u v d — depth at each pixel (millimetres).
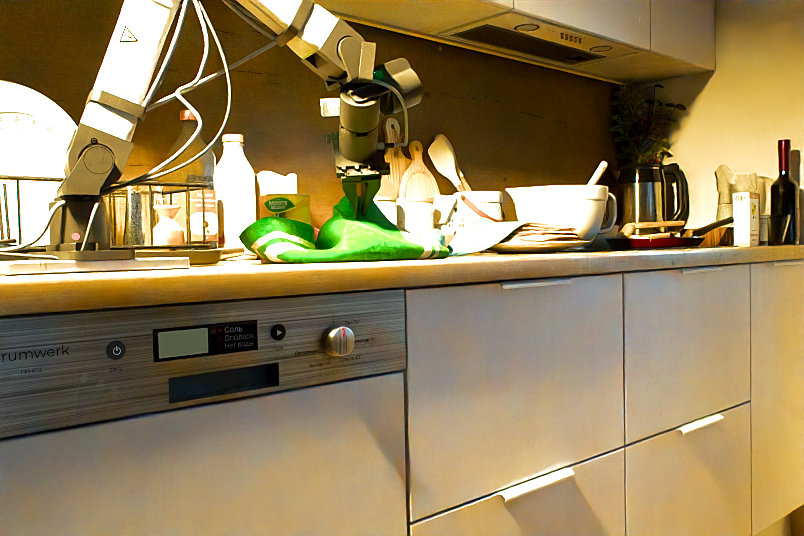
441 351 1181
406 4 1676
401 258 1117
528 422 1330
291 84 1668
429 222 1742
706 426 1785
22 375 769
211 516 916
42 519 785
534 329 1339
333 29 1024
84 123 877
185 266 886
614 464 1519
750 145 2327
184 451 891
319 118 1720
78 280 787
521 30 1884
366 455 1080
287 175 1604
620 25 2018
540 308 1350
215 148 1545
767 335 2014
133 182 924
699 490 1765
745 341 1923
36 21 1312
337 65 1028
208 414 912
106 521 830
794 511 2275
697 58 2310
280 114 1650
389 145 1144
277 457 979
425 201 1732
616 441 1522
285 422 987
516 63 2190
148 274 839
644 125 2482
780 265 2021
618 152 2560
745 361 1924
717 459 1825
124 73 902
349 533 1061
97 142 880
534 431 1342
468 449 1226
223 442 926
